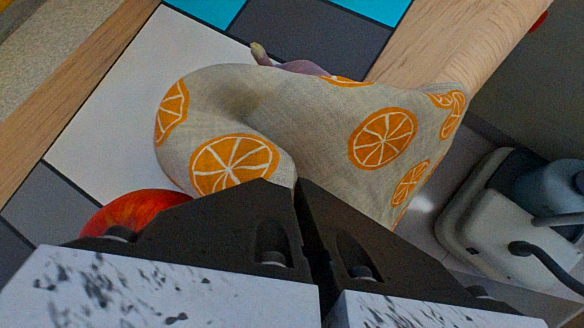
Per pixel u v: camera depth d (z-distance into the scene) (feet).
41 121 0.731
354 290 0.180
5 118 0.826
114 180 0.650
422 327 0.166
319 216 0.274
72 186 0.661
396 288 0.194
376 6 0.658
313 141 0.472
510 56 2.563
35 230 0.649
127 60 0.721
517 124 3.152
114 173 0.654
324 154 0.487
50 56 0.840
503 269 2.667
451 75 0.614
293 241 0.218
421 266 0.233
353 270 0.203
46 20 0.848
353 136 0.473
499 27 0.627
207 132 0.424
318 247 0.234
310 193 0.328
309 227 0.273
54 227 0.644
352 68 0.631
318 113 0.440
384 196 0.607
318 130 0.458
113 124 0.684
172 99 0.445
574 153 2.924
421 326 0.166
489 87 3.012
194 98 0.457
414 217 3.642
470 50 0.620
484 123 3.516
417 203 3.675
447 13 0.645
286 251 0.214
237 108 0.476
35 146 0.717
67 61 0.764
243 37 0.689
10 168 0.712
